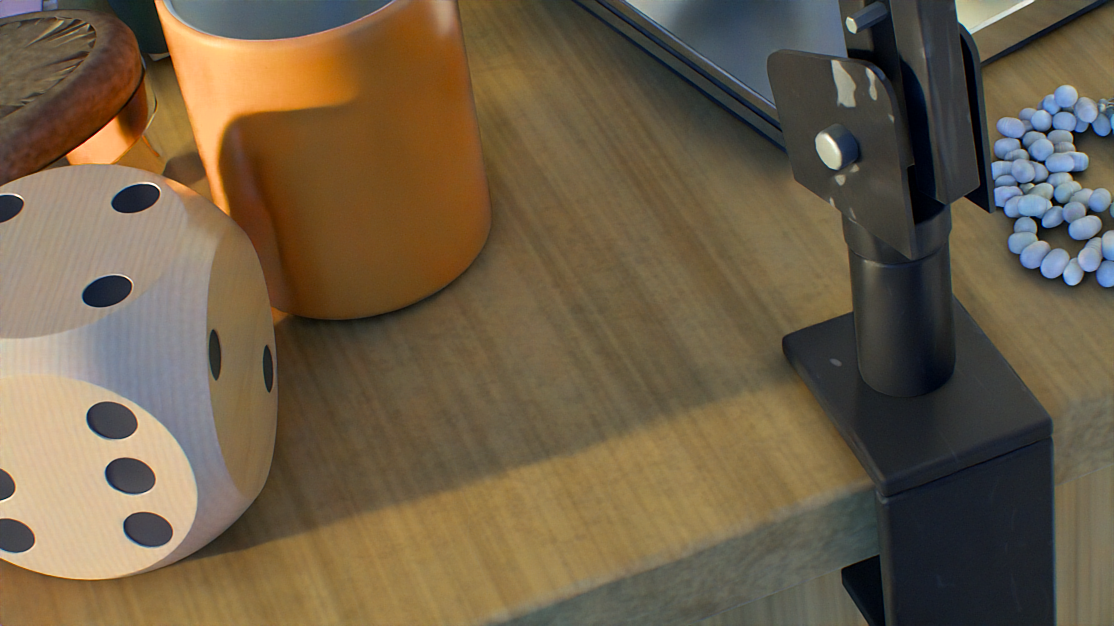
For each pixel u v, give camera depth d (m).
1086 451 0.676
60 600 0.661
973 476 0.653
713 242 0.736
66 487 0.637
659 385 0.693
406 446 0.688
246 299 0.667
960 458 0.648
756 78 0.766
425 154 0.704
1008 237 0.720
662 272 0.729
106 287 0.627
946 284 0.650
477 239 0.738
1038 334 0.687
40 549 0.651
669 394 0.690
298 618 0.645
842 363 0.679
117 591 0.661
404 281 0.723
